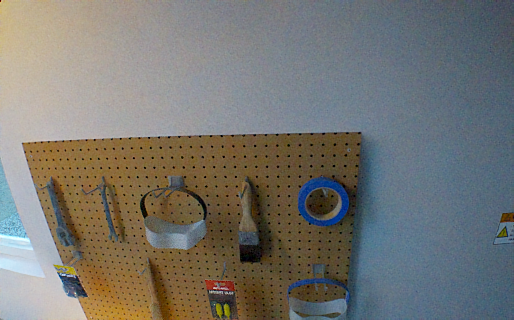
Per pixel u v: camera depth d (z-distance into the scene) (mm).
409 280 705
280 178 617
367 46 526
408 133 575
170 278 757
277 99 581
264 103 587
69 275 724
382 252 683
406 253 677
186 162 628
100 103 626
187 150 617
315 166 598
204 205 622
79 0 547
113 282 793
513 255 648
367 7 501
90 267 784
